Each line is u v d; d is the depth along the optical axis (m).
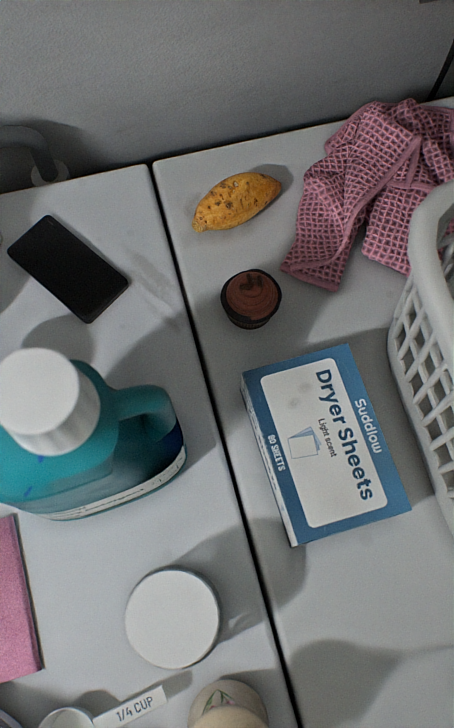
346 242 0.728
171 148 0.937
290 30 0.783
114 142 0.893
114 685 0.612
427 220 0.507
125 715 0.572
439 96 0.981
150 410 0.506
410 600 0.635
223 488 0.670
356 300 0.736
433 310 0.489
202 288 0.741
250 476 0.674
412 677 0.614
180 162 0.794
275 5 0.742
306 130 0.809
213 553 0.650
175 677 0.614
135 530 0.657
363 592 0.638
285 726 0.601
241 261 0.751
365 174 0.733
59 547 0.652
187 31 0.745
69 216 0.771
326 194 0.738
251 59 0.812
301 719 0.608
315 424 0.627
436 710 0.605
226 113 0.895
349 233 0.706
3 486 0.478
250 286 0.672
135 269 0.749
